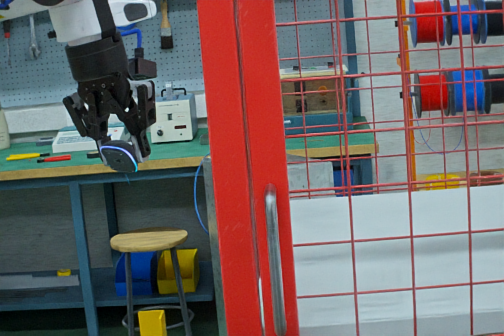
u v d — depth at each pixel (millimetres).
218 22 809
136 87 1243
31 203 4574
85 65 1225
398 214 1284
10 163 3928
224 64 815
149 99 1252
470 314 861
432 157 4460
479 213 1251
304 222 1285
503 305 903
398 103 4419
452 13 813
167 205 4550
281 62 4383
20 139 4517
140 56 1325
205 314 4362
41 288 4295
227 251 845
